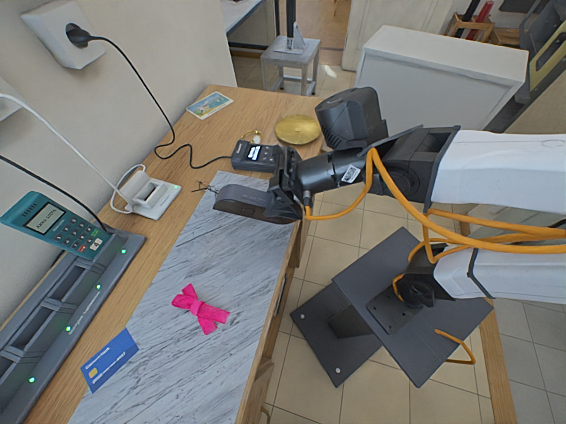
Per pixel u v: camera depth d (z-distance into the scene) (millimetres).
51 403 352
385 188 254
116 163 585
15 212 311
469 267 283
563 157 157
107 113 535
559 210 174
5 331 365
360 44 2293
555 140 168
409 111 1298
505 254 261
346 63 2479
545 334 1098
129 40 548
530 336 1095
